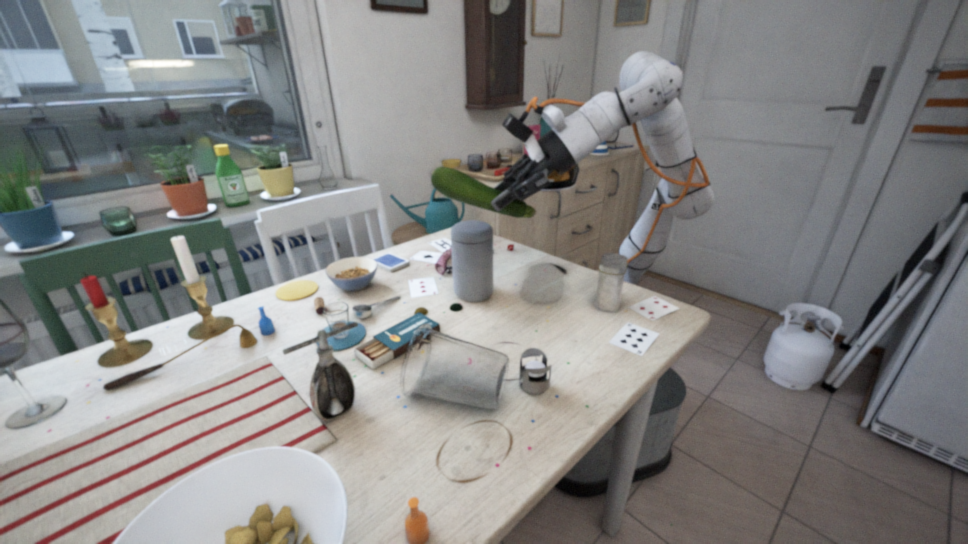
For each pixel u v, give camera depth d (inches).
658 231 39.06
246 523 17.72
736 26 74.96
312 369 28.26
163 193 48.70
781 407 62.41
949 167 59.67
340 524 15.85
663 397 48.81
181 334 32.46
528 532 46.58
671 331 31.27
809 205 75.81
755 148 78.95
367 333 31.98
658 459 51.54
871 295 70.82
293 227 46.09
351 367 28.36
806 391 65.29
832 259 72.80
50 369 28.93
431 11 62.59
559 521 47.62
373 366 27.86
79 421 24.49
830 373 68.92
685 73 83.37
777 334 65.77
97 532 18.37
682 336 30.67
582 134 26.35
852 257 71.05
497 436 22.77
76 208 43.98
